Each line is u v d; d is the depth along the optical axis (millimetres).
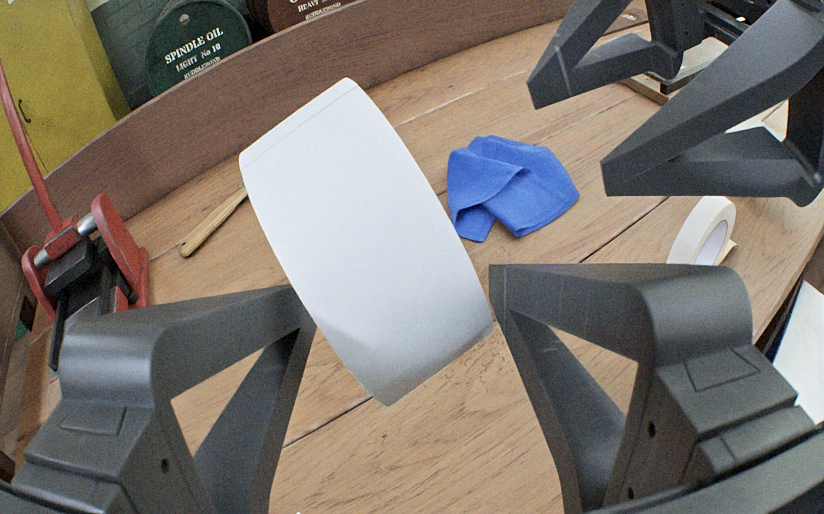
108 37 1859
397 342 102
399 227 95
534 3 832
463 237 480
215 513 62
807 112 82
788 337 483
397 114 694
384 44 749
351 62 740
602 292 62
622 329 57
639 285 53
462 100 684
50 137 1616
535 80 136
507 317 113
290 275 94
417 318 101
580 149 544
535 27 863
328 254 94
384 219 95
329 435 359
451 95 703
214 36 1570
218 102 667
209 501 61
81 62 1536
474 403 353
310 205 96
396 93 747
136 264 543
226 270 529
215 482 77
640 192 105
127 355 51
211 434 86
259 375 99
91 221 481
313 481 333
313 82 729
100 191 631
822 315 479
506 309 113
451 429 342
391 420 358
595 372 344
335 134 100
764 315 325
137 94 2123
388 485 321
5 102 375
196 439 377
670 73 147
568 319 76
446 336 108
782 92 70
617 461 59
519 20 841
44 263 466
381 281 96
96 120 1718
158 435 51
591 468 75
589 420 82
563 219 467
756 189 91
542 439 319
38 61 1402
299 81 716
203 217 623
